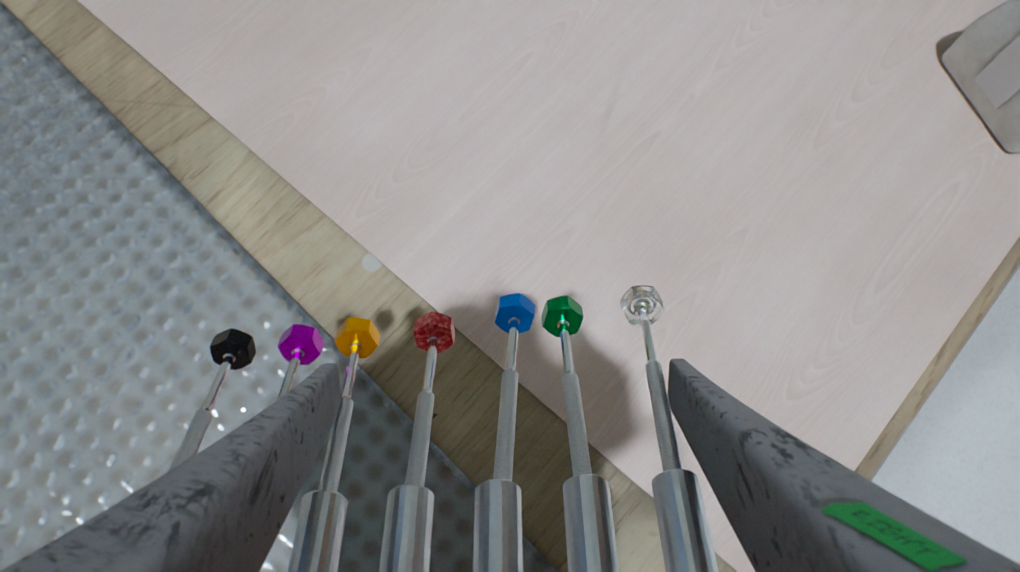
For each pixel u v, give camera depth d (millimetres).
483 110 380
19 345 338
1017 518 1165
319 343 182
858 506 87
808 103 385
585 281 350
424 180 366
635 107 382
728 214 363
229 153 373
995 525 1161
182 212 361
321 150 371
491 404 332
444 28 397
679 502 130
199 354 338
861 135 379
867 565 76
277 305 346
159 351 338
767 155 374
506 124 378
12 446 323
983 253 358
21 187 364
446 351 340
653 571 309
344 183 365
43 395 330
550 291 348
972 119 383
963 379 1239
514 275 350
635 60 392
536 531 314
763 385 334
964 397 1229
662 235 358
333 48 392
